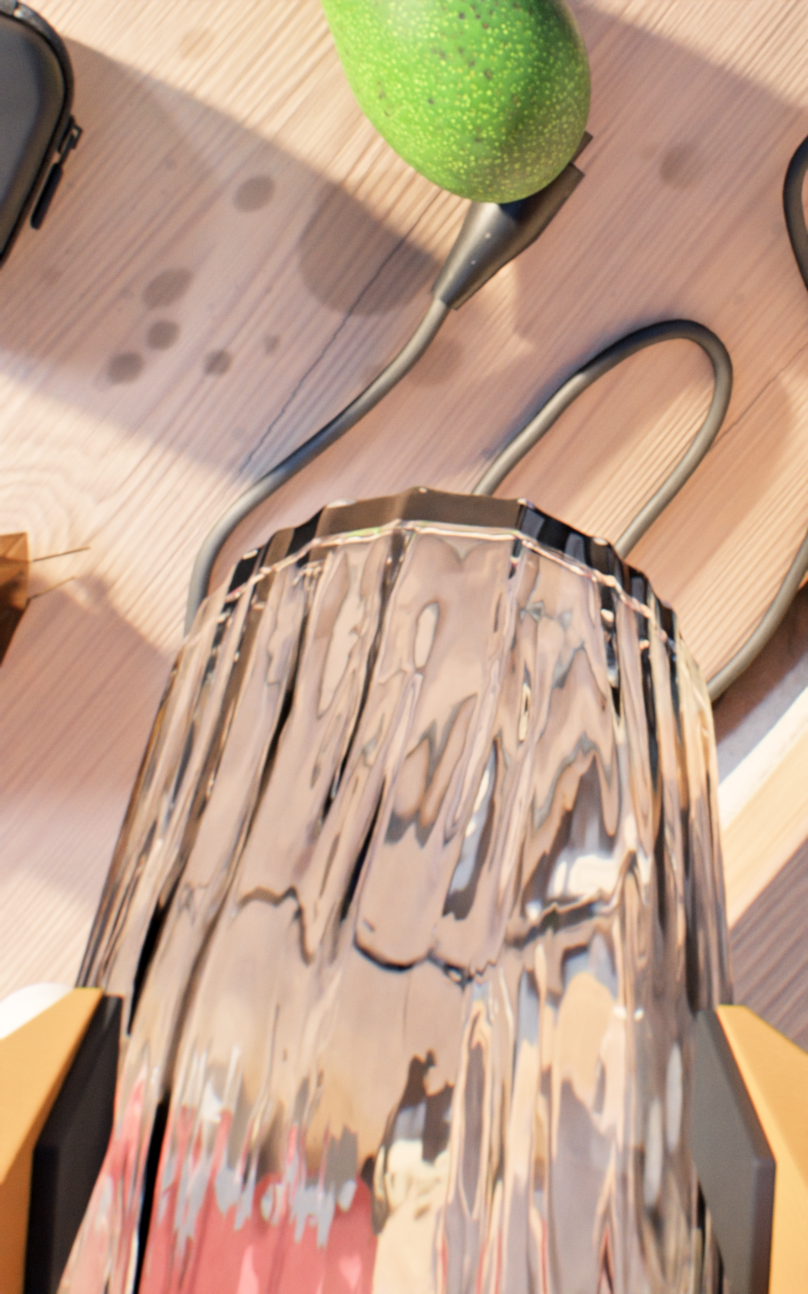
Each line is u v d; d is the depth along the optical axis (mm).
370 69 462
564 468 561
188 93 494
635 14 526
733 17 535
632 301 552
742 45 539
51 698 532
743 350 568
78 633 529
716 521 583
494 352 543
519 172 471
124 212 498
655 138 539
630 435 565
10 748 532
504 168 469
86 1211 165
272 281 516
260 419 527
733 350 567
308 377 527
